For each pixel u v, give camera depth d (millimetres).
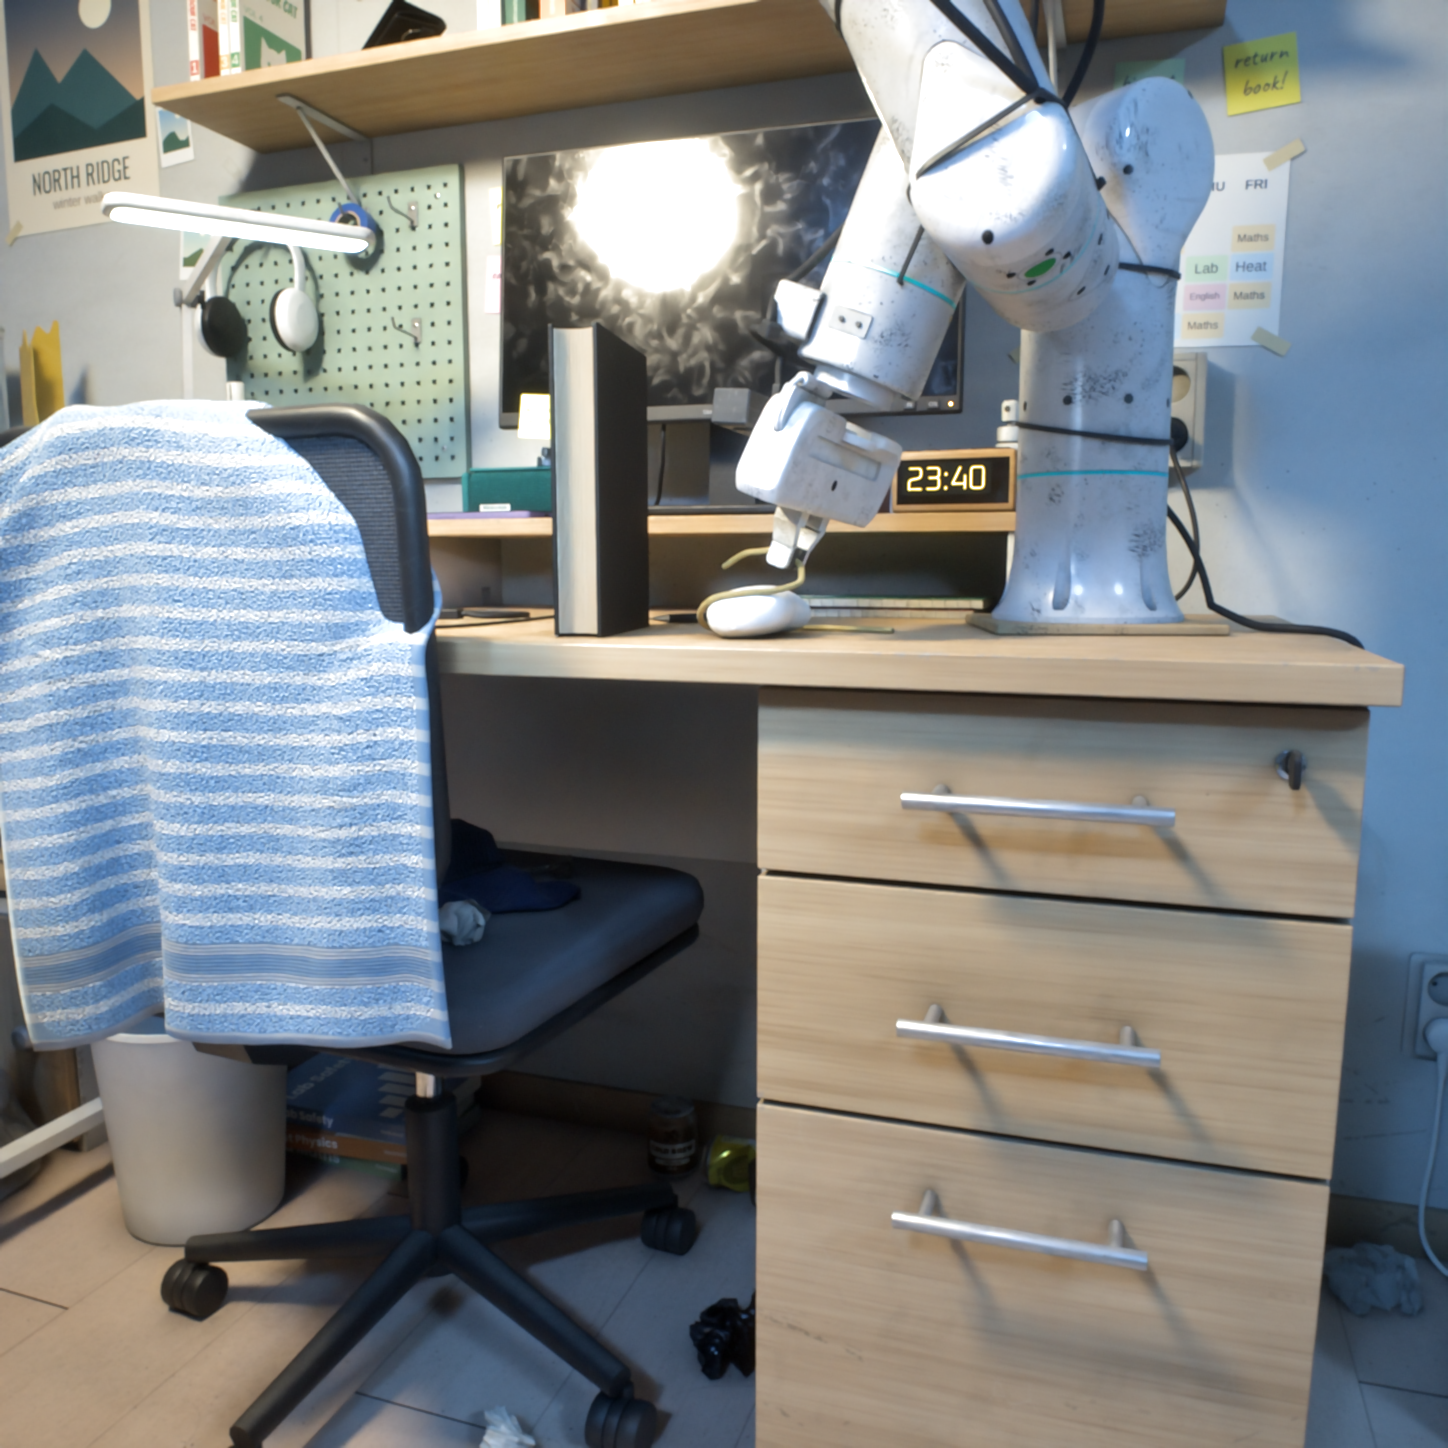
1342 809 714
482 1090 1687
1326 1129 742
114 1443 1032
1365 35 1174
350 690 798
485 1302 1243
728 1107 1567
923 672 759
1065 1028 787
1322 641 860
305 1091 1568
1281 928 735
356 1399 1094
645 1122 1608
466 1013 883
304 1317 1214
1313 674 685
